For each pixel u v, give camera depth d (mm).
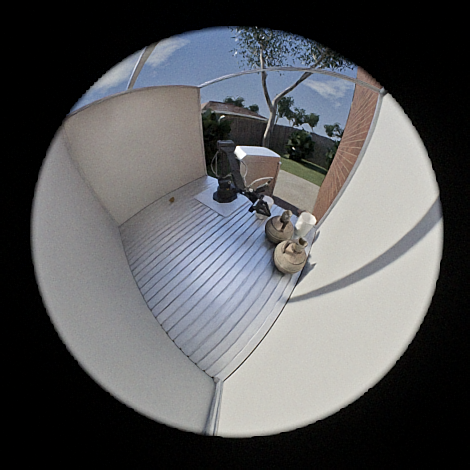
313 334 155
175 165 869
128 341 138
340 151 1362
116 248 460
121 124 316
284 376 105
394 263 69
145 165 651
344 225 322
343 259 235
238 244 640
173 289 468
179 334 335
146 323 274
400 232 70
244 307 431
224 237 667
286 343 207
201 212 801
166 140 658
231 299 452
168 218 757
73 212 170
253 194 528
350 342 68
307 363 100
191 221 741
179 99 474
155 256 559
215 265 555
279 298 460
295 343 179
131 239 619
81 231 200
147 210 816
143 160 614
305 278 435
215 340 334
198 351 294
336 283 208
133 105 283
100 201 462
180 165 909
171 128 617
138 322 240
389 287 61
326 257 354
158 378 98
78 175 229
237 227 720
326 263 328
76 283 97
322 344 113
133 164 566
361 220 217
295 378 85
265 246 636
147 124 458
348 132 957
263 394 84
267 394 80
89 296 120
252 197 543
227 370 248
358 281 137
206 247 620
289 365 127
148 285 450
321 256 407
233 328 371
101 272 229
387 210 114
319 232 630
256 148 1661
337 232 361
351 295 135
